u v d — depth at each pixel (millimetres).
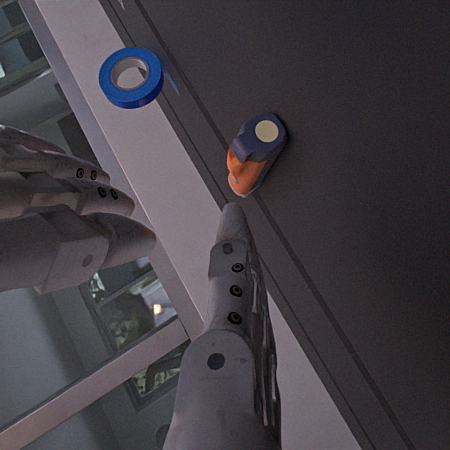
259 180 254
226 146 339
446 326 131
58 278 75
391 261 146
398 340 184
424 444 237
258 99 194
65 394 730
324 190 173
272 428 78
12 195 86
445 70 77
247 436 66
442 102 82
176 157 833
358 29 95
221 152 381
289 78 147
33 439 705
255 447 65
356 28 96
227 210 141
